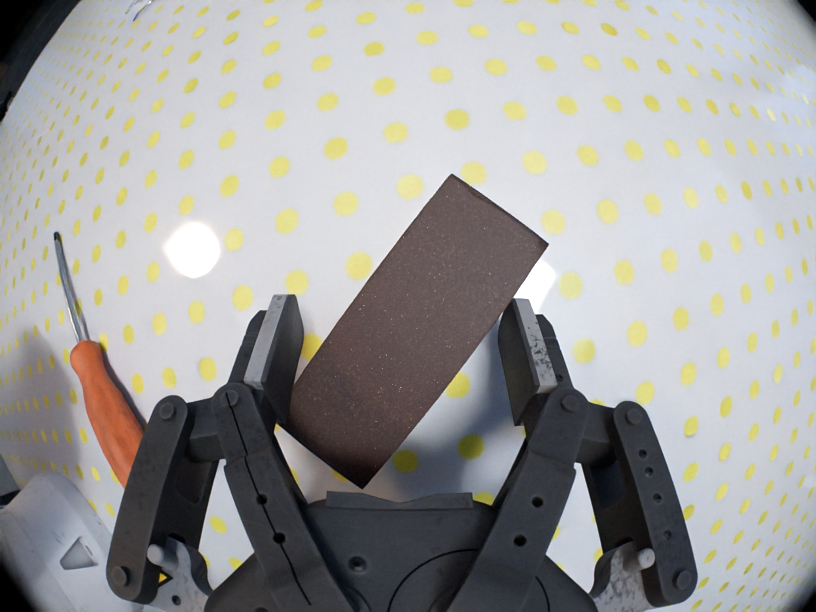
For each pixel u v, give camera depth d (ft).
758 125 0.462
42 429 0.534
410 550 0.199
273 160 0.510
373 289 0.364
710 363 0.459
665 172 0.475
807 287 0.443
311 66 0.515
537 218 0.485
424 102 0.501
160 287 0.515
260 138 0.514
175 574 0.171
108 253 0.527
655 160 0.477
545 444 0.255
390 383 0.360
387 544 0.201
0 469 1.697
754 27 0.463
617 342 0.472
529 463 0.228
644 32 0.485
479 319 0.357
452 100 0.498
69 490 0.492
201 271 0.511
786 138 0.455
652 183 0.476
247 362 0.321
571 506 0.466
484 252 0.360
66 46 0.608
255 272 0.505
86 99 0.562
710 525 0.442
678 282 0.469
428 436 0.482
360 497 0.228
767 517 0.425
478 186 0.491
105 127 0.546
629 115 0.482
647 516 0.202
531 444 0.256
